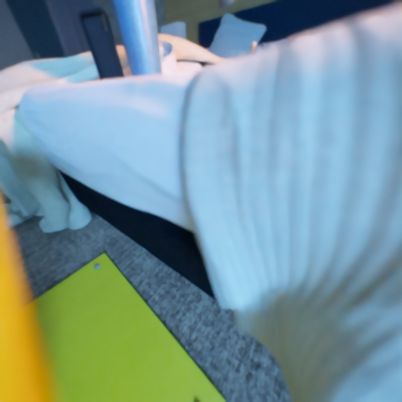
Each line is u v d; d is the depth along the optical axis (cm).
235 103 10.4
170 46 52.0
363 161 6.7
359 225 7.6
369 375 10.6
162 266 62.7
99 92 21.4
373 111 6.4
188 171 13.2
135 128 16.6
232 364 39.9
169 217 25.2
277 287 16.7
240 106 10.2
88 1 238.3
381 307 9.1
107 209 50.1
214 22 164.3
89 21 38.6
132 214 39.6
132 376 37.8
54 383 37.1
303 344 16.2
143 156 16.5
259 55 11.2
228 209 12.2
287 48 9.9
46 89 32.5
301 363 17.1
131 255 67.3
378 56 6.7
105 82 22.6
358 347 10.8
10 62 413.8
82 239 75.3
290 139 8.3
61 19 222.7
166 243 36.0
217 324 46.8
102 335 44.3
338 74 7.4
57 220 66.9
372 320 9.7
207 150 11.7
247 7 148.8
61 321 47.3
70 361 40.1
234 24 150.0
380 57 6.6
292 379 20.6
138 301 51.3
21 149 45.9
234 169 10.6
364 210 7.2
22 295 6.4
